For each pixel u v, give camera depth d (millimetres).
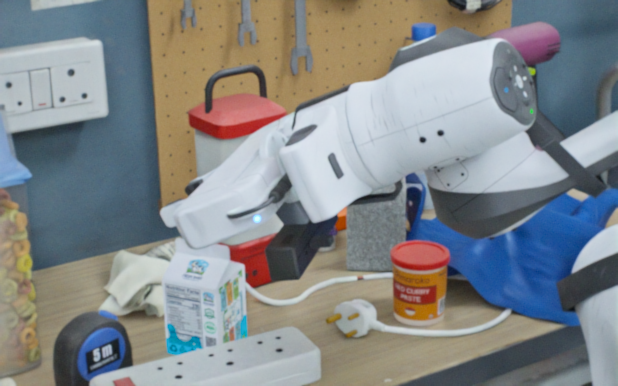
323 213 804
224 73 1127
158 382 938
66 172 1234
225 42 1275
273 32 1306
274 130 966
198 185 949
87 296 1181
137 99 1254
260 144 878
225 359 974
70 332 977
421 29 1336
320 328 1102
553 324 1101
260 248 1177
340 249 1291
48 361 1047
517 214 889
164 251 1192
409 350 1056
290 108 1352
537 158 899
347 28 1361
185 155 1292
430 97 795
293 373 980
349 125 823
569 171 879
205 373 951
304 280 1211
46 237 1245
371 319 1077
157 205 1311
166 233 1329
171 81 1253
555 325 1099
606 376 757
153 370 958
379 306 1147
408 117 802
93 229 1274
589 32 1615
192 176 1306
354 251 1220
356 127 820
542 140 877
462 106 787
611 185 1746
